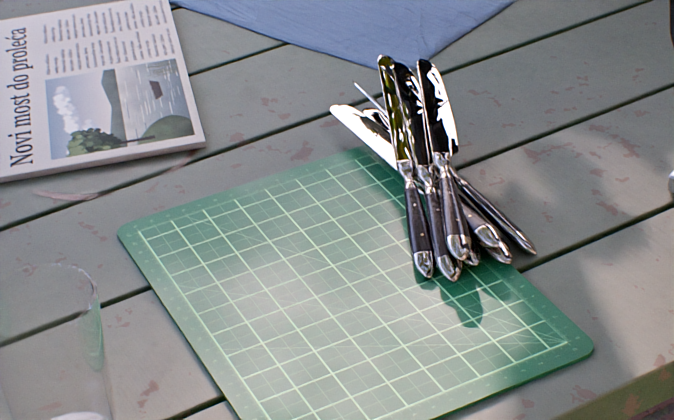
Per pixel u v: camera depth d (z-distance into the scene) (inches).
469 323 34.77
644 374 32.88
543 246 37.48
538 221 38.48
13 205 41.25
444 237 36.43
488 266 36.70
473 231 36.82
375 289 36.24
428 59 46.90
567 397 32.39
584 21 48.51
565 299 35.46
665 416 73.84
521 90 44.71
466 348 33.96
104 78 46.97
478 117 43.49
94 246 39.15
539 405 32.23
